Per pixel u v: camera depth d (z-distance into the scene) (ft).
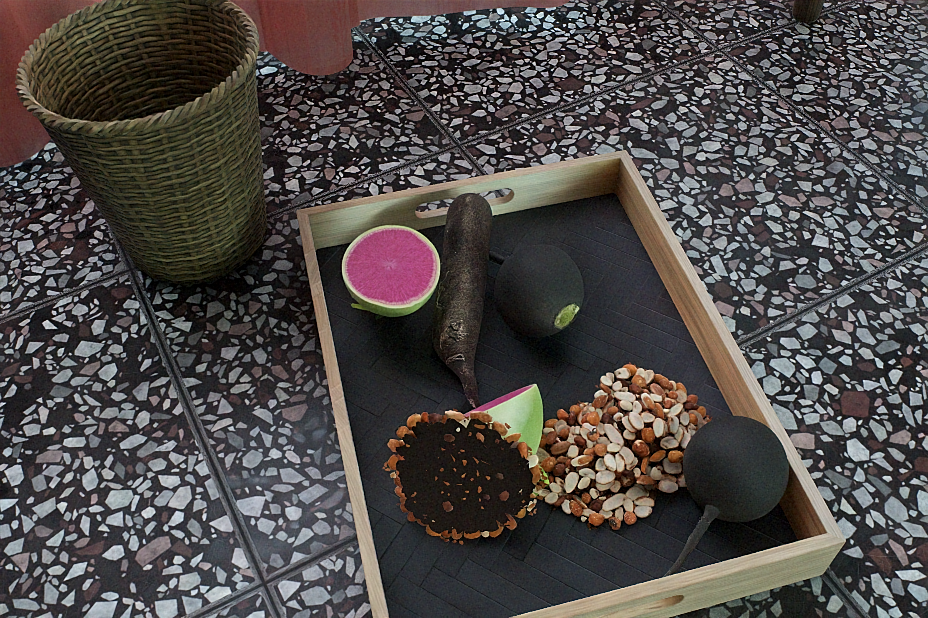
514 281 2.671
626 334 2.829
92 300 3.020
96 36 2.811
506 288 2.690
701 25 4.023
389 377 2.739
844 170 3.371
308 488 2.541
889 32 3.973
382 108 3.667
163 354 2.863
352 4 3.859
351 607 2.312
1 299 3.031
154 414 2.714
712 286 3.004
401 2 3.883
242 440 2.649
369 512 2.445
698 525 2.269
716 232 3.168
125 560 2.406
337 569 2.381
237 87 2.545
